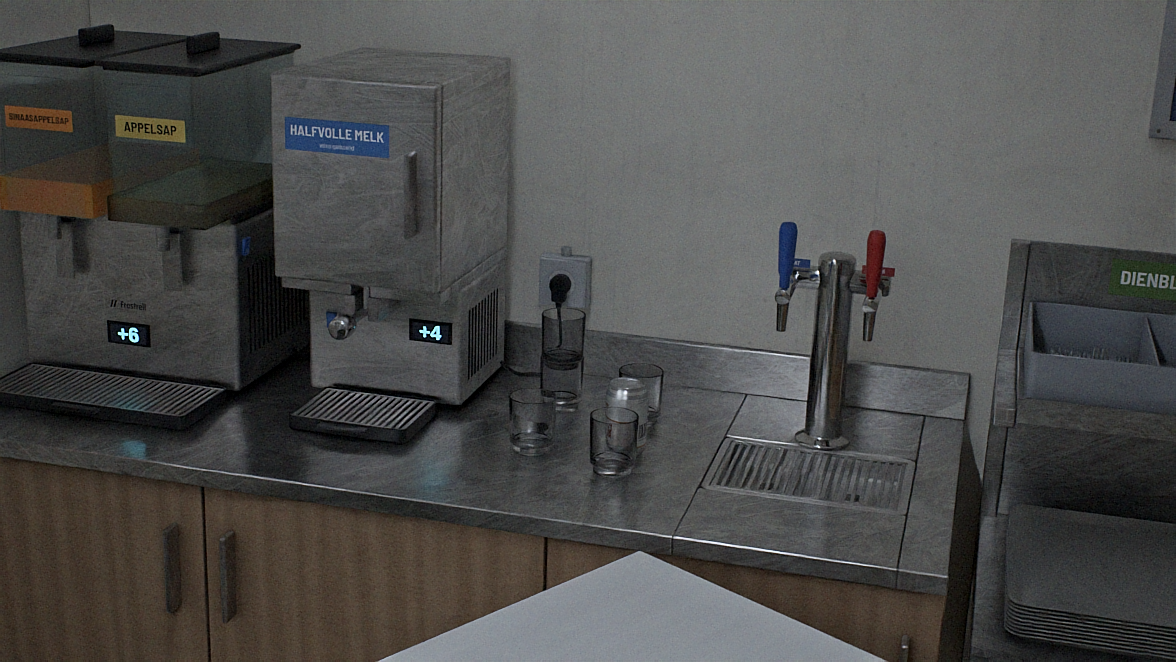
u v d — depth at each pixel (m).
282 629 2.358
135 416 2.439
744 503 2.242
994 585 2.376
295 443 2.399
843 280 2.388
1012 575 2.265
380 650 2.323
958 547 2.699
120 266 2.556
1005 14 2.436
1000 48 2.452
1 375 2.646
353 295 2.433
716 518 2.187
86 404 2.456
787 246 2.284
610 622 1.905
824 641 1.879
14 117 2.451
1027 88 2.458
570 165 2.689
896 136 2.532
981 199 2.525
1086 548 2.390
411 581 2.276
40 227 2.575
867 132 2.542
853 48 2.511
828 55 2.524
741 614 1.938
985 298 2.567
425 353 2.530
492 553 2.228
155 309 2.562
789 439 2.495
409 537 2.256
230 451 2.357
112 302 2.579
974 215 2.535
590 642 1.855
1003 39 2.447
